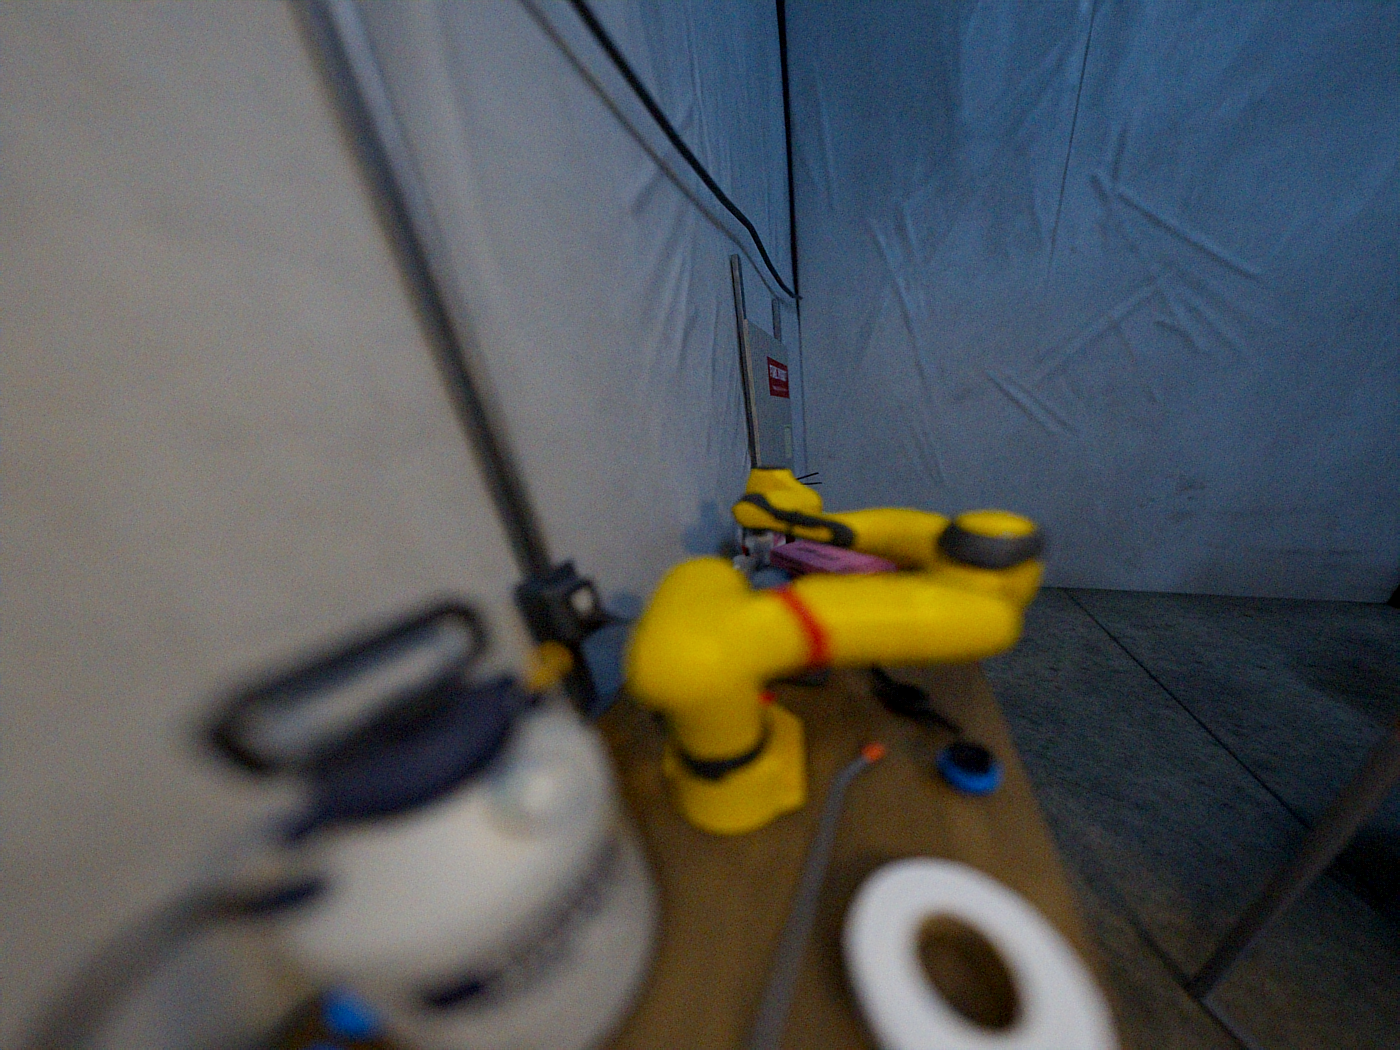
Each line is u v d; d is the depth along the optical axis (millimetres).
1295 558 2142
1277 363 1857
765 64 1686
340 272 386
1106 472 2251
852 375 2462
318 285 371
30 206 245
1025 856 417
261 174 335
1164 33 1589
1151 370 2008
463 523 505
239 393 326
